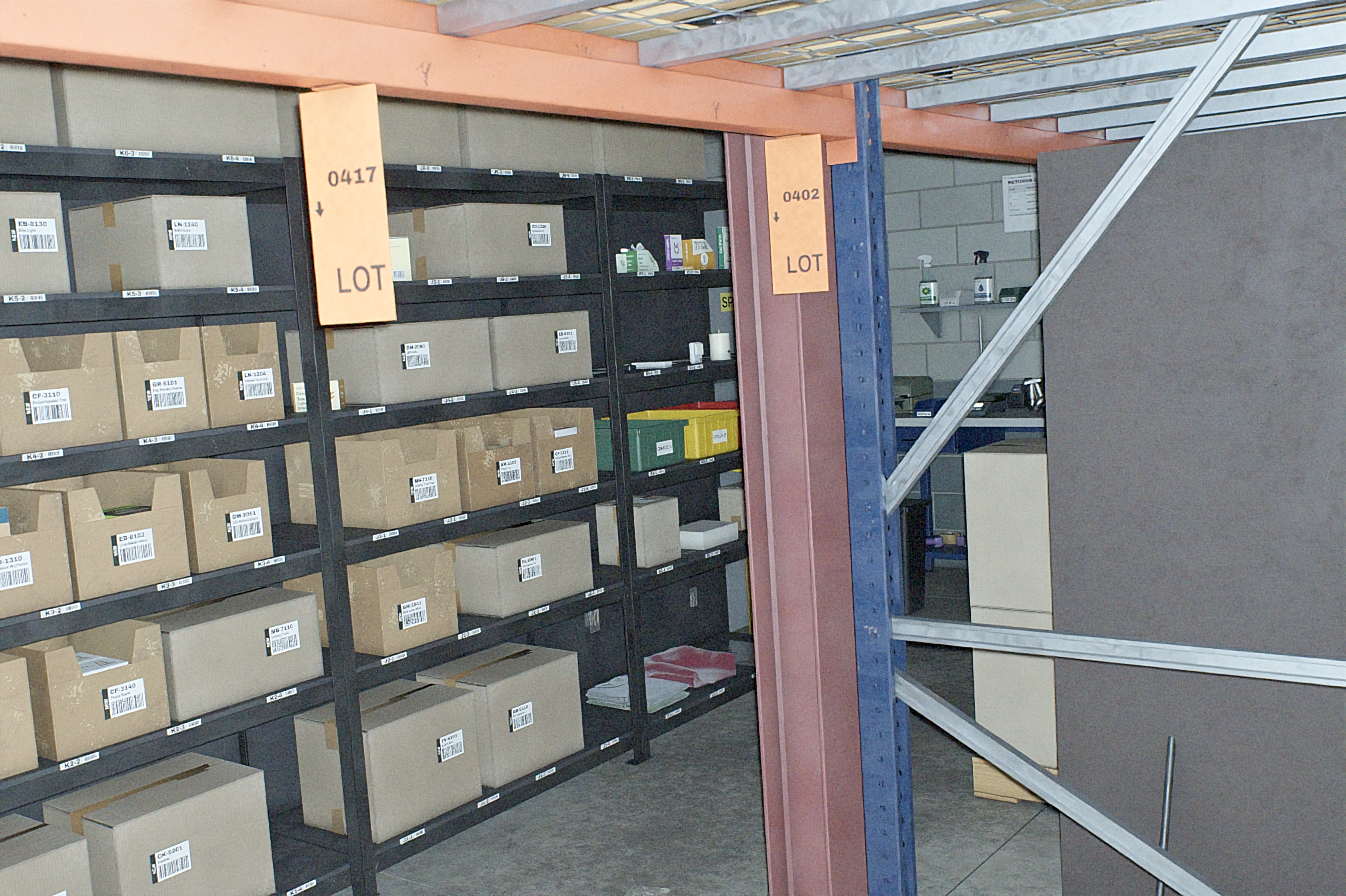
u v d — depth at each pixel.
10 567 2.897
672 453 4.787
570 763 4.335
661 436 4.742
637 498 4.880
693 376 4.840
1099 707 3.091
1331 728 2.801
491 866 3.837
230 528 3.331
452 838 4.061
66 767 2.981
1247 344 2.803
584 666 5.136
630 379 4.552
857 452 2.678
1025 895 3.439
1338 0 1.910
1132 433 2.967
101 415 3.059
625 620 4.594
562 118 4.296
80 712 3.029
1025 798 4.025
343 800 3.800
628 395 5.326
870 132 2.657
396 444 3.767
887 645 2.694
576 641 5.096
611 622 5.261
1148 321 2.916
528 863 3.842
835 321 2.824
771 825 2.930
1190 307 2.860
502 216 4.091
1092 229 2.380
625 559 4.539
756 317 2.852
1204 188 2.813
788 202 2.499
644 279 4.606
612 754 4.504
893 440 2.695
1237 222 2.784
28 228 2.922
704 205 5.652
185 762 3.533
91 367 3.039
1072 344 3.021
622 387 4.513
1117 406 2.979
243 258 3.352
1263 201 2.749
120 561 3.096
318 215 1.679
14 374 2.896
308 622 3.537
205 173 3.240
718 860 3.777
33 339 3.262
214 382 3.300
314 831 3.863
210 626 3.299
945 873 3.598
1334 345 2.706
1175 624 2.964
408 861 3.911
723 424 5.045
